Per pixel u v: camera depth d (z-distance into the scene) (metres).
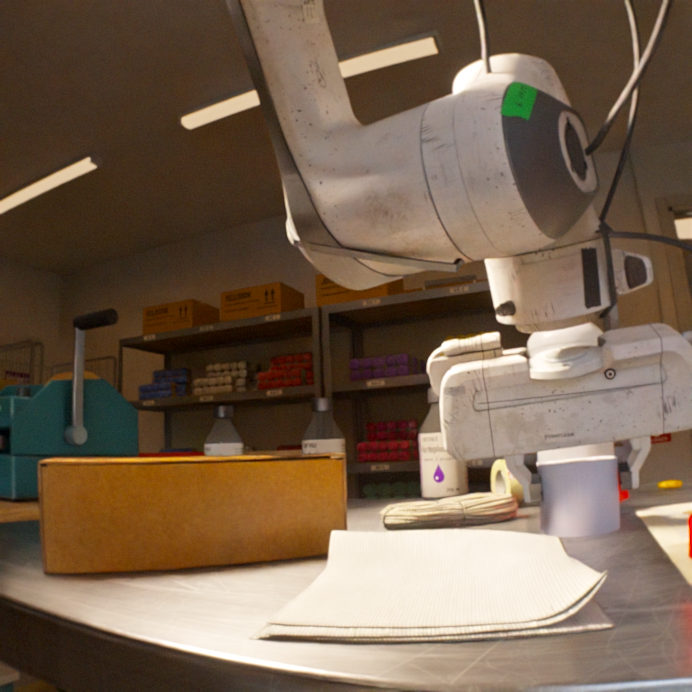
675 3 1.599
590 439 0.375
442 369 0.416
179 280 3.874
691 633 0.159
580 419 0.374
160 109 2.320
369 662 0.182
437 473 0.680
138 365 3.919
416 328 3.115
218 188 3.161
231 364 3.207
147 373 3.872
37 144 2.447
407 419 3.058
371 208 0.292
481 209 0.262
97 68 1.964
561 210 0.259
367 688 0.168
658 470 2.476
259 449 3.407
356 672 0.173
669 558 0.271
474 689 0.154
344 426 3.203
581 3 1.682
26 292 4.077
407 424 2.748
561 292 0.336
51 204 3.128
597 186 0.292
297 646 0.202
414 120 0.278
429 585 0.271
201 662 0.195
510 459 0.407
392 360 2.669
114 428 0.962
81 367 0.880
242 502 0.375
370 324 3.223
